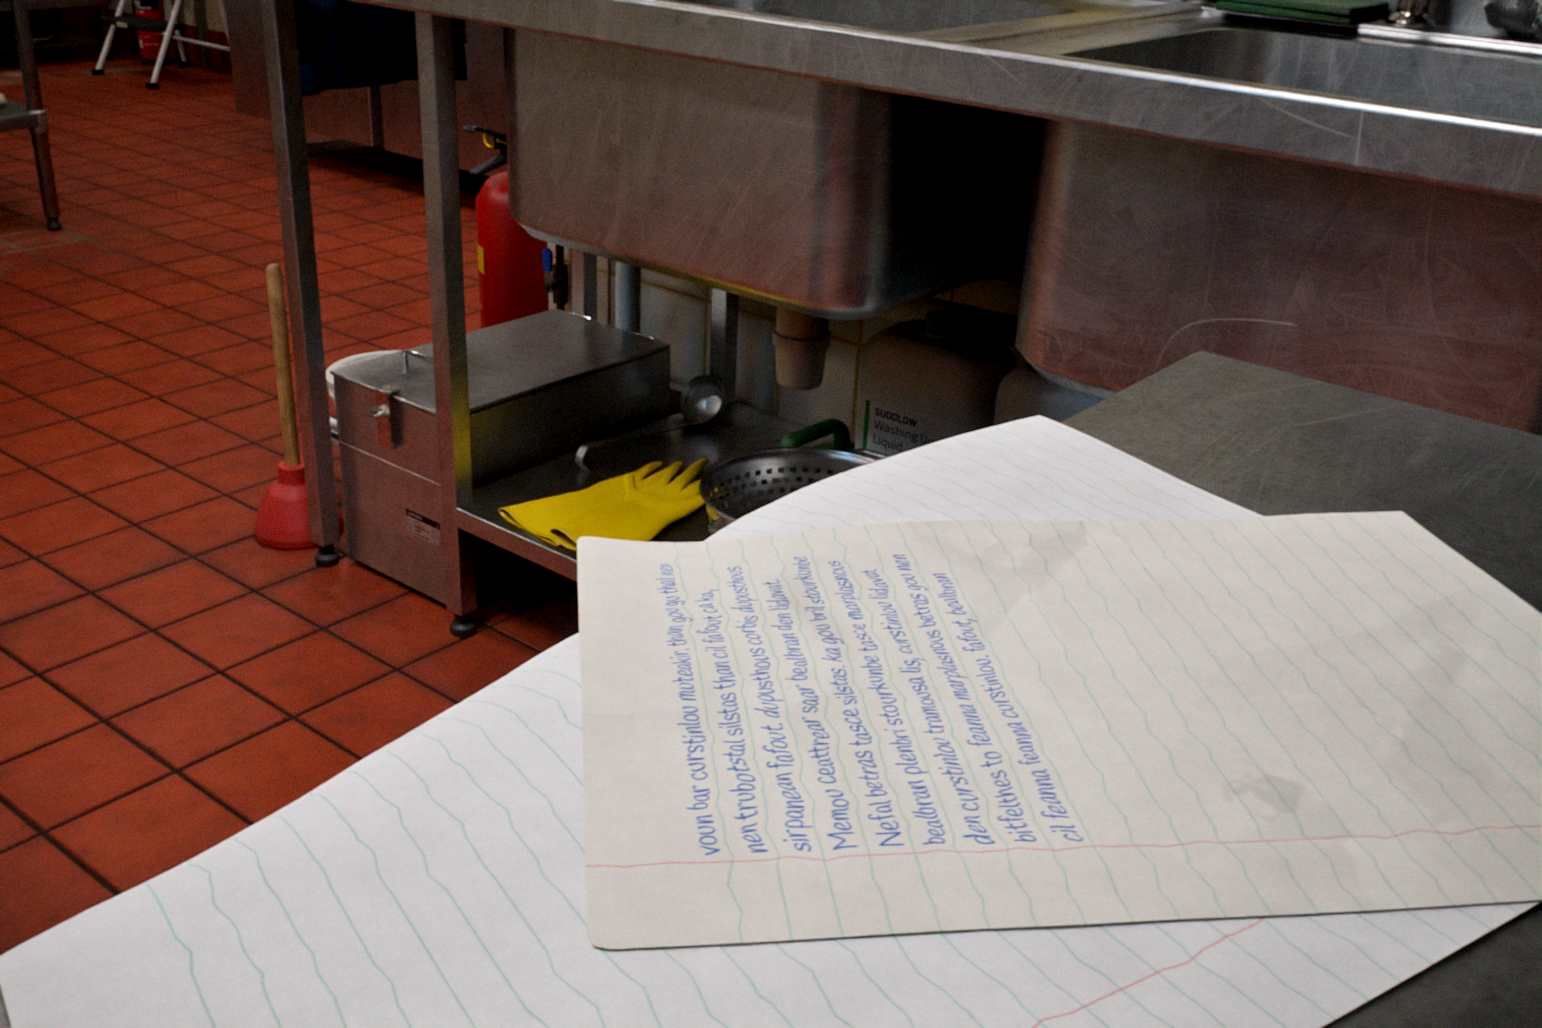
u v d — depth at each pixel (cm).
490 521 196.7
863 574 34.2
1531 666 31.3
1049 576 34.7
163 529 235.2
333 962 22.0
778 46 140.4
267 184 446.6
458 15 166.4
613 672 29.5
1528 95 147.7
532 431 214.2
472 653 205.1
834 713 28.8
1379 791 27.4
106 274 357.2
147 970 21.6
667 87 158.8
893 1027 21.5
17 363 299.5
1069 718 29.2
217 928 22.5
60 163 459.2
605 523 194.7
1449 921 24.2
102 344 312.0
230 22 469.2
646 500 201.6
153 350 310.1
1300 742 28.8
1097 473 40.5
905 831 25.6
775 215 155.0
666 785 26.3
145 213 409.7
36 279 350.7
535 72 170.5
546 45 168.1
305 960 22.0
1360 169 110.8
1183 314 129.9
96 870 160.6
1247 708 29.8
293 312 210.0
